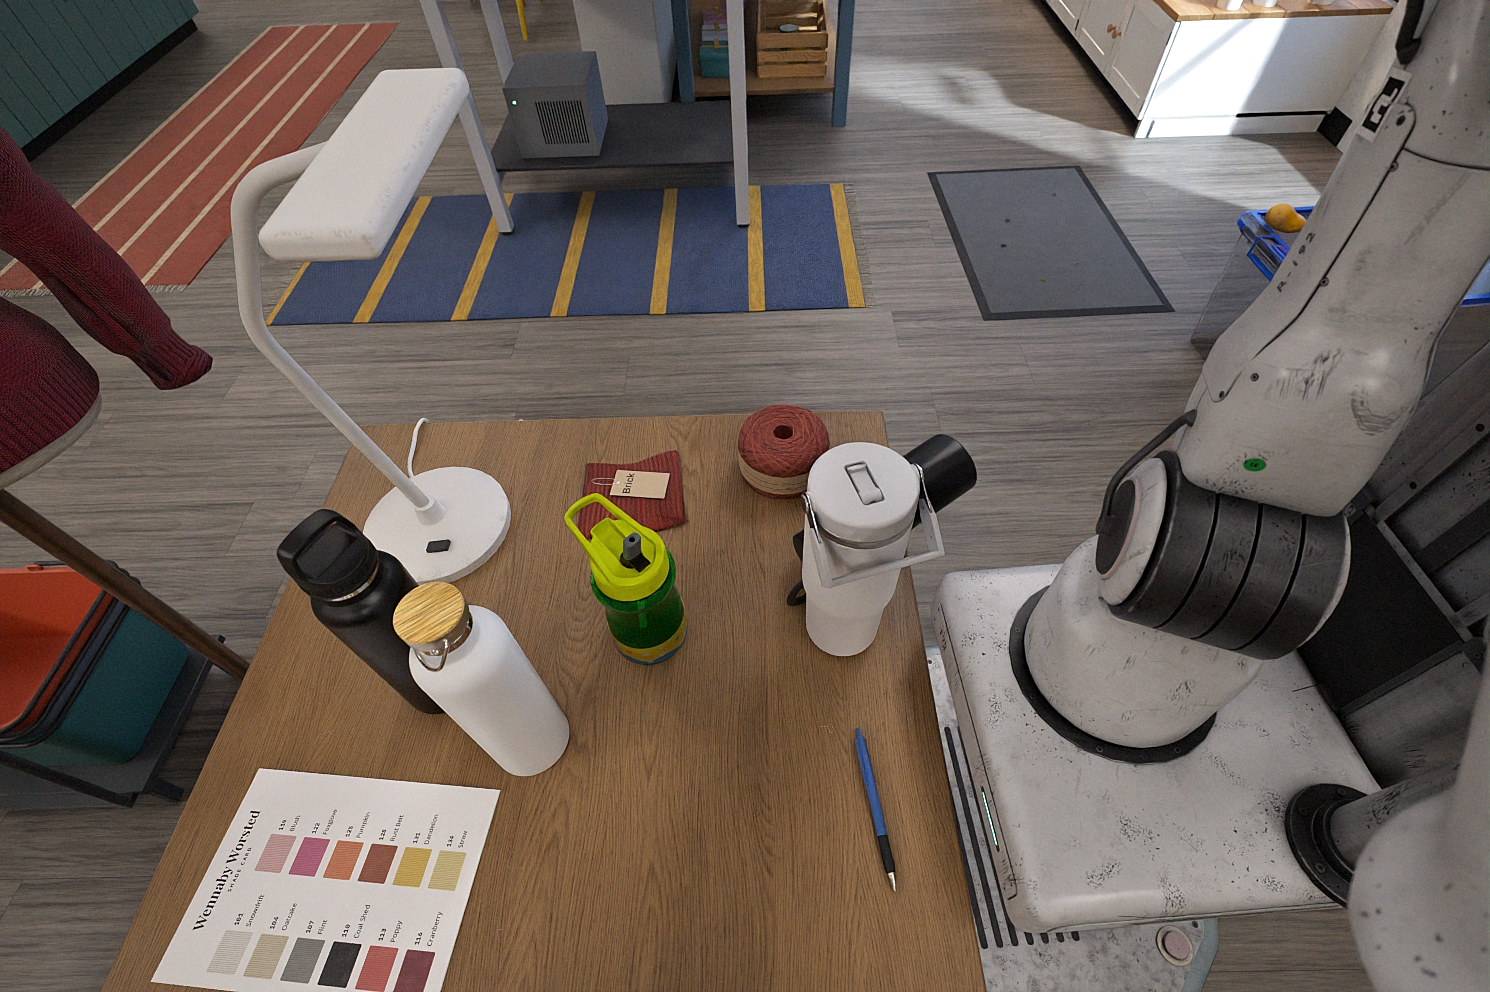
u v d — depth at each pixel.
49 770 1.143
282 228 0.410
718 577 0.791
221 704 1.511
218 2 4.306
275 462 1.941
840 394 2.049
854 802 0.640
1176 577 0.420
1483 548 0.460
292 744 0.686
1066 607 0.529
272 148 3.086
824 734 0.678
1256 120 2.903
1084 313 2.244
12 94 2.965
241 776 0.668
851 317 2.266
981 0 3.991
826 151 2.950
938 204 2.672
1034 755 0.559
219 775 0.669
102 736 1.245
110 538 1.794
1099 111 3.110
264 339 0.609
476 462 0.907
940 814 0.631
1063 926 0.507
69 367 0.717
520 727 0.581
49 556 1.764
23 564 1.751
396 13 4.106
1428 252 0.322
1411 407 0.360
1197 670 0.496
